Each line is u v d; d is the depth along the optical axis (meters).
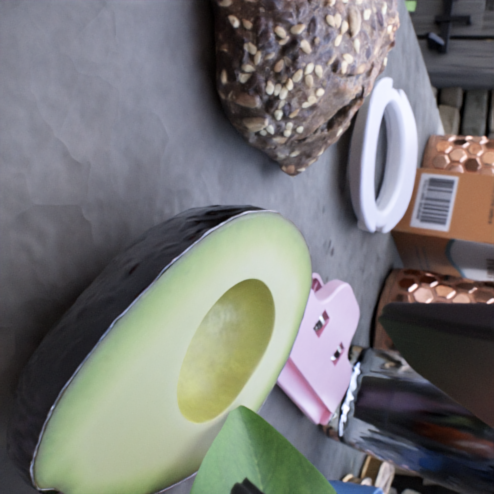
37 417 0.080
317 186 0.246
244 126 0.158
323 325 0.226
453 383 0.067
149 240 0.108
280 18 0.139
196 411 0.129
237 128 0.162
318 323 0.219
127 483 0.103
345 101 0.166
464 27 1.086
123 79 0.129
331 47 0.148
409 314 0.065
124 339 0.091
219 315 0.143
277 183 0.210
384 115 0.305
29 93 0.105
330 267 0.277
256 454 0.126
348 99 0.166
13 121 0.103
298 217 0.232
